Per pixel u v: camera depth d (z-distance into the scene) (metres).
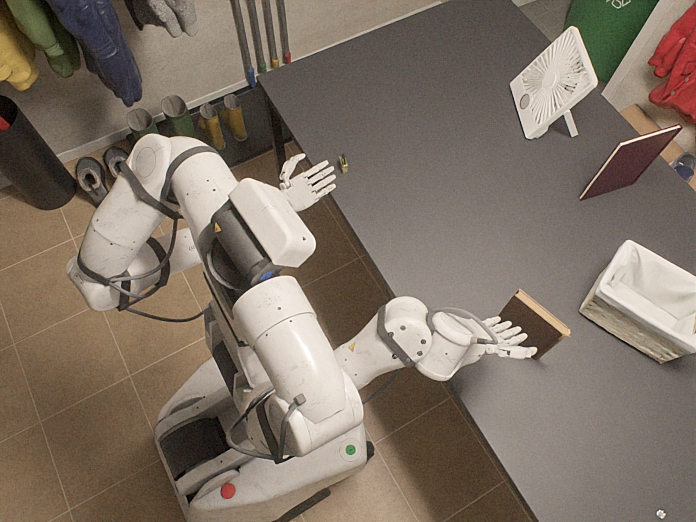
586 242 1.390
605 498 1.133
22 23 1.328
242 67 2.526
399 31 1.695
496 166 1.485
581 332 1.287
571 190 1.457
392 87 1.597
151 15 1.554
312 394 0.697
